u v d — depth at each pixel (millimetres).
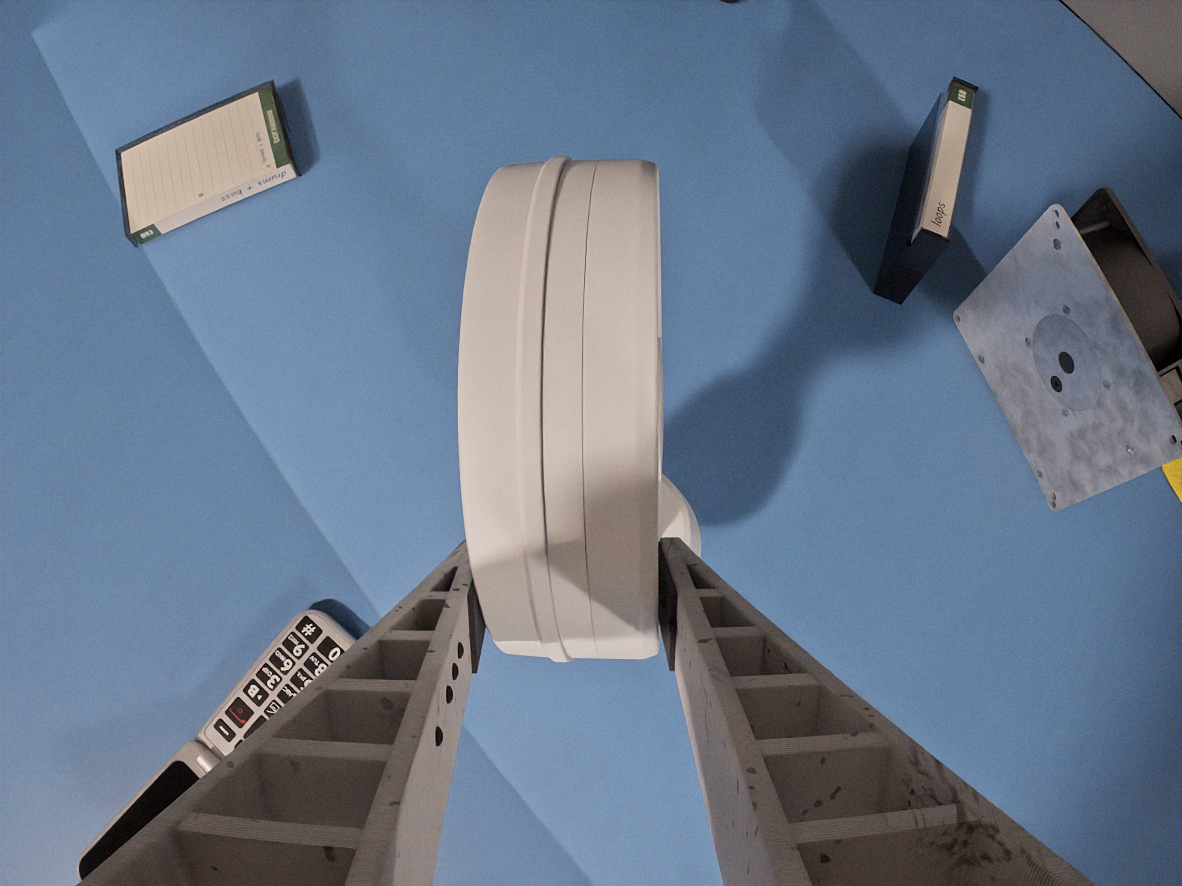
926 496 404
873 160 459
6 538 386
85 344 418
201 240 437
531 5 487
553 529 128
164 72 473
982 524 400
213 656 374
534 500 126
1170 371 297
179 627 378
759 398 416
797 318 429
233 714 357
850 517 400
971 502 403
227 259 433
